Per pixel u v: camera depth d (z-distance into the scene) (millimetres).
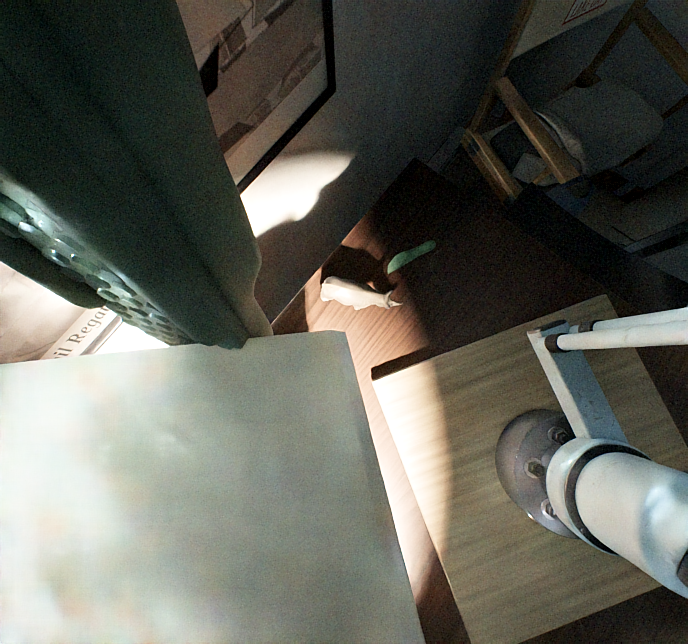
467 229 449
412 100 684
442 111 930
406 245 448
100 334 356
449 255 444
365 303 390
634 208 1351
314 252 824
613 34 859
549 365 322
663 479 226
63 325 308
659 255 840
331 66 371
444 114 970
